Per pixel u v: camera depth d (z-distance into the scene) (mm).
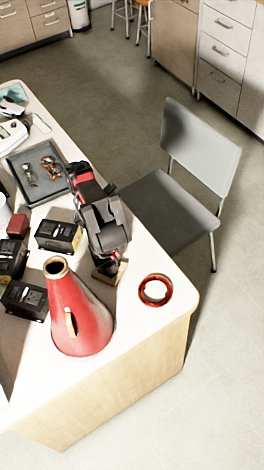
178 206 1688
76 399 1167
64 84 3138
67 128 2795
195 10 2413
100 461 1530
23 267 1230
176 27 2666
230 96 2516
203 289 1959
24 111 1727
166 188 1756
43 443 1311
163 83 3056
